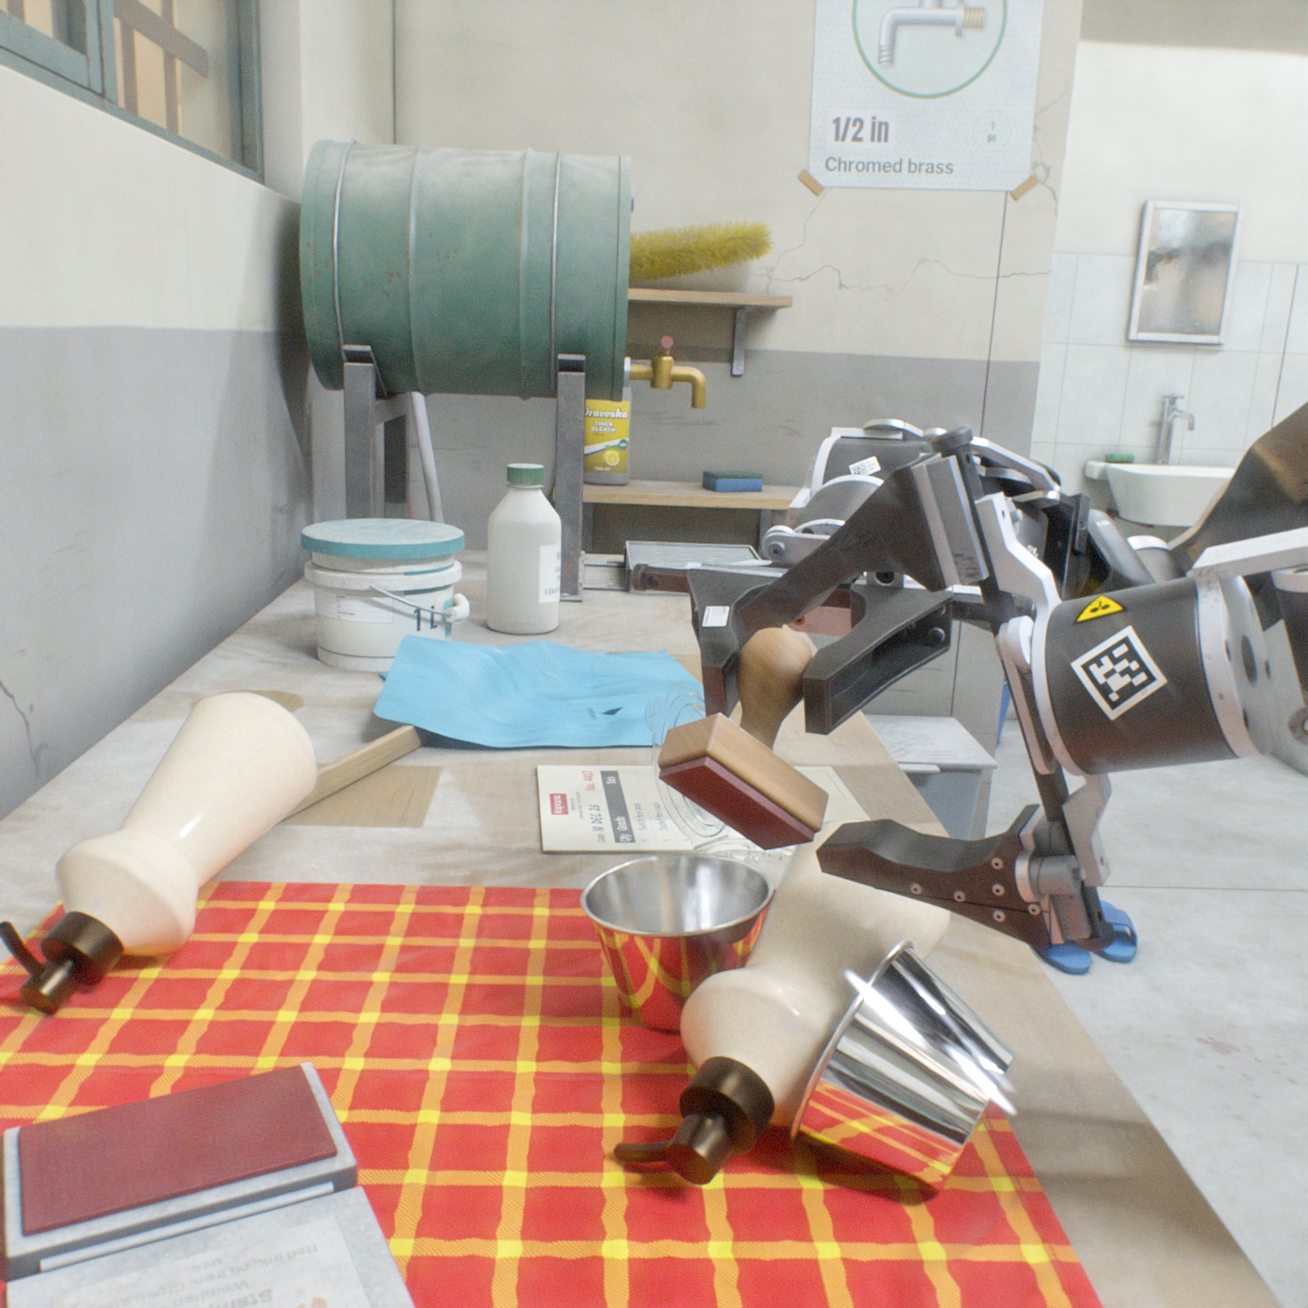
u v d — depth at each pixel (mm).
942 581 397
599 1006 559
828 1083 426
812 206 2239
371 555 1057
